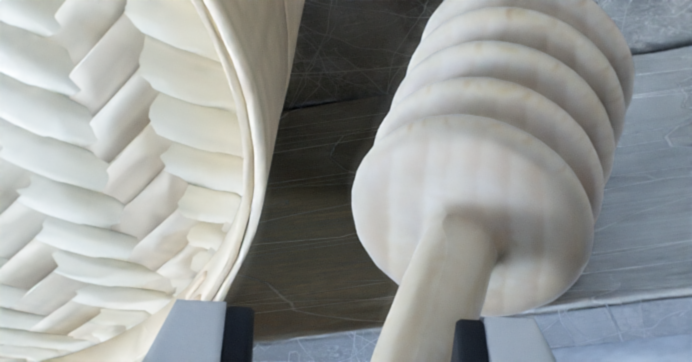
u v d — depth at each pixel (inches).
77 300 16.39
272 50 14.18
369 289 18.83
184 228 15.60
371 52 20.58
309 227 19.83
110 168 14.59
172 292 16.67
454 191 5.11
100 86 13.82
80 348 17.61
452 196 5.12
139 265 15.97
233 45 13.13
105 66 13.68
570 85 5.34
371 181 5.21
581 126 5.38
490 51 5.36
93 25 13.37
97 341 17.49
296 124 21.19
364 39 20.42
